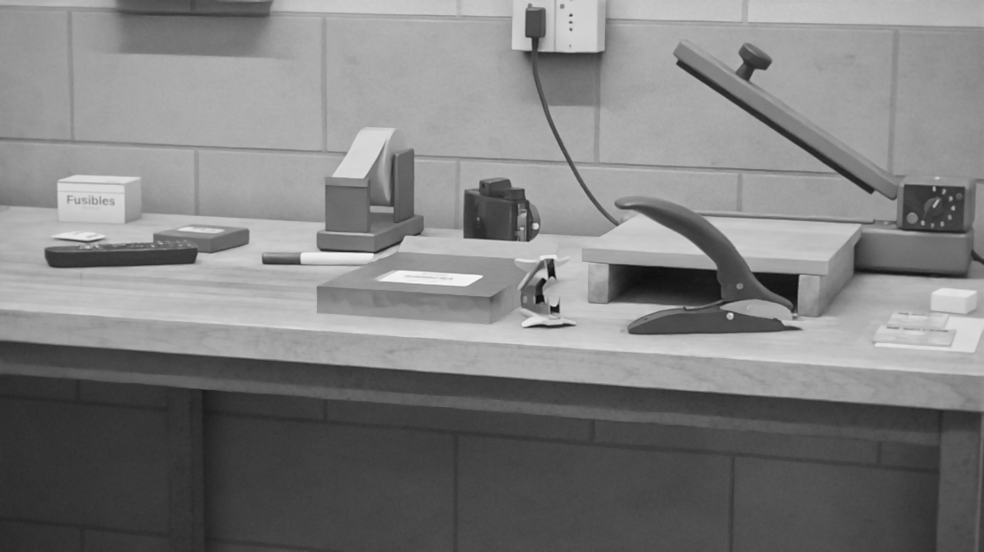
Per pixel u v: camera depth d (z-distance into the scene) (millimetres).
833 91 2807
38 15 3129
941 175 2784
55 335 2354
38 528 3273
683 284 2553
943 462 2128
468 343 2213
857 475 2883
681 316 2240
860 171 2639
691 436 2943
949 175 2781
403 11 2963
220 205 3093
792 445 2903
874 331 2270
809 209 2843
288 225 3013
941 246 2599
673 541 2976
